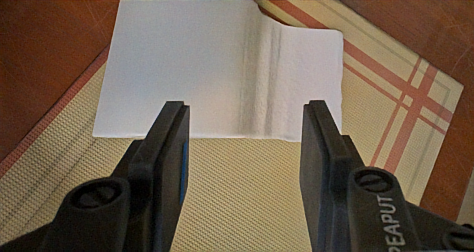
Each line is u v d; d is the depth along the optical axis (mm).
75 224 68
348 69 247
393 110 246
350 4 265
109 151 196
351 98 241
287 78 232
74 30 213
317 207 97
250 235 200
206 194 201
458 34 281
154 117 148
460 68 271
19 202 179
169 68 155
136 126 146
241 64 178
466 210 367
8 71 197
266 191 209
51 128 192
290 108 227
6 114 191
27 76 199
